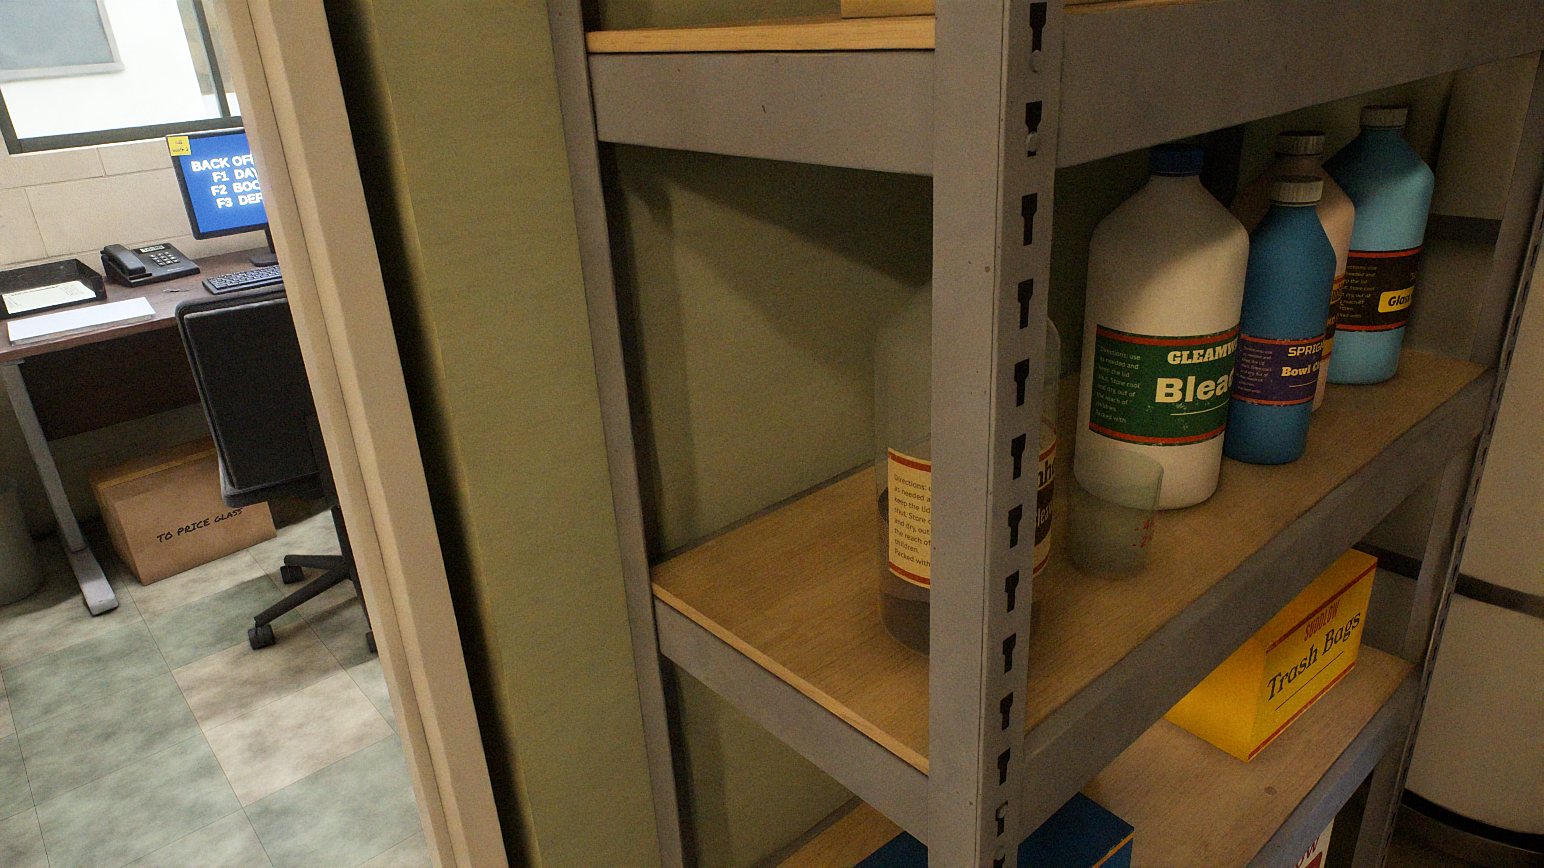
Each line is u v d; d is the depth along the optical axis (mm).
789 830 1054
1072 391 1093
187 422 3237
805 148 502
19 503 2693
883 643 686
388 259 679
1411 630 1247
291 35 549
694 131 566
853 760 636
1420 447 949
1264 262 838
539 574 756
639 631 811
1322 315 848
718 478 852
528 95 650
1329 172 1015
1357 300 1024
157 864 1802
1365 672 1243
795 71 491
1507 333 1046
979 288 440
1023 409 470
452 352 662
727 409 837
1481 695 1598
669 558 814
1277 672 1090
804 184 828
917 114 442
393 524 666
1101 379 818
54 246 2883
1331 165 1019
